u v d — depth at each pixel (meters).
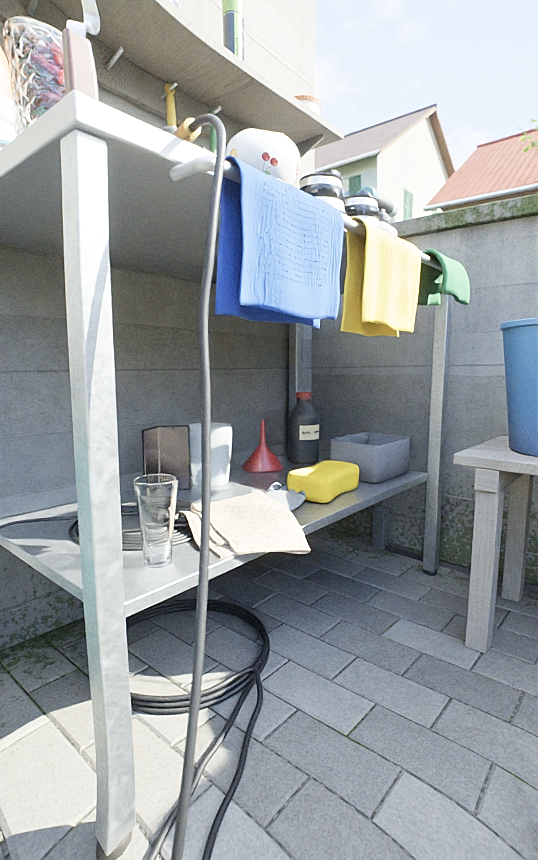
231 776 0.661
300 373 1.585
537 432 0.896
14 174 0.557
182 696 0.788
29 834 0.600
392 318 0.803
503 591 1.188
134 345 1.145
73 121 0.440
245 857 0.557
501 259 1.271
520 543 1.150
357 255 0.765
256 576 1.317
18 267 0.926
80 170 0.455
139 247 0.913
